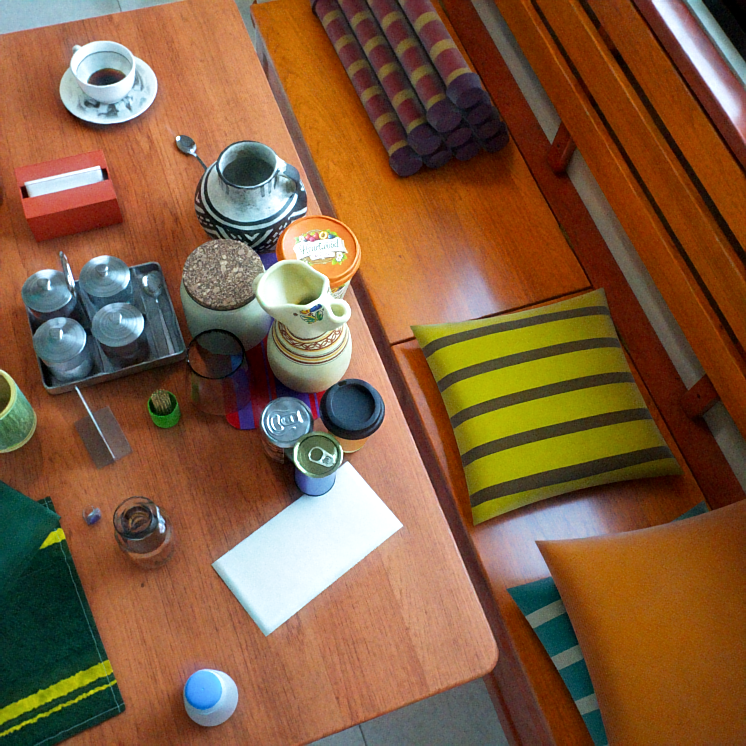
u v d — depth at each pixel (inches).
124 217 51.68
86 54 54.00
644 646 47.69
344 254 46.61
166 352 47.95
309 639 42.08
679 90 52.28
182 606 42.27
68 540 43.19
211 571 43.11
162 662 41.08
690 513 57.54
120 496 44.37
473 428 57.70
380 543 44.38
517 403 57.83
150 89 55.21
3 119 54.07
